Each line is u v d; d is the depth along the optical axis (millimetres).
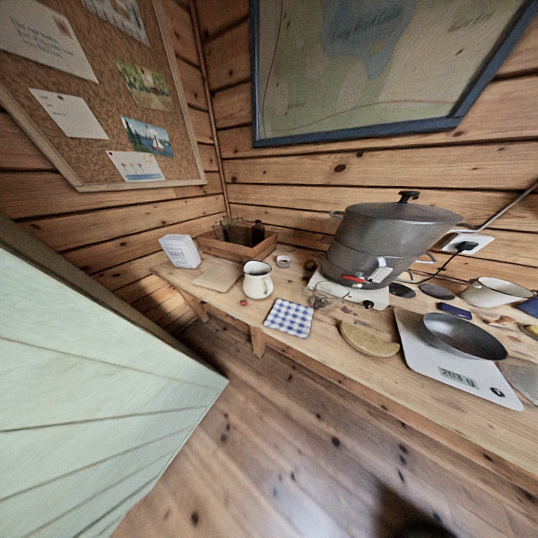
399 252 358
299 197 728
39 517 220
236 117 640
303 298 551
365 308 480
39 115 361
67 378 172
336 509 542
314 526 516
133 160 528
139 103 483
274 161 678
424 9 324
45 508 221
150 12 428
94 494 300
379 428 713
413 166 483
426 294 565
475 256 551
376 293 494
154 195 634
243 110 611
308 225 802
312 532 507
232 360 977
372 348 370
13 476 169
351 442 676
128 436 310
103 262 590
